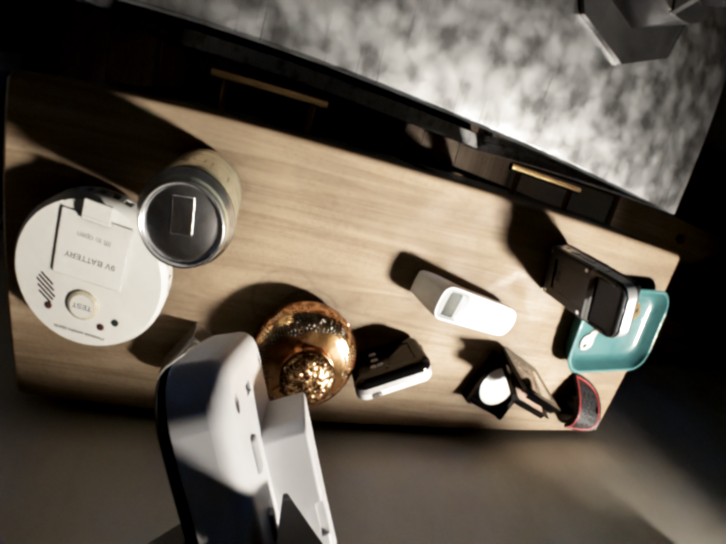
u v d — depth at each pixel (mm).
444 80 427
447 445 555
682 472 640
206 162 285
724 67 513
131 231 316
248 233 385
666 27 457
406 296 458
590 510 507
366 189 399
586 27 442
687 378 1087
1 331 474
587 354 566
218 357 107
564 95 468
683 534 498
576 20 436
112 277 326
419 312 471
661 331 1123
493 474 526
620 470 605
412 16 394
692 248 1030
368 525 405
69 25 861
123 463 379
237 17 356
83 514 317
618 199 904
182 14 343
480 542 421
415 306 466
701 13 383
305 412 142
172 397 93
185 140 340
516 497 497
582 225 486
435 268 454
